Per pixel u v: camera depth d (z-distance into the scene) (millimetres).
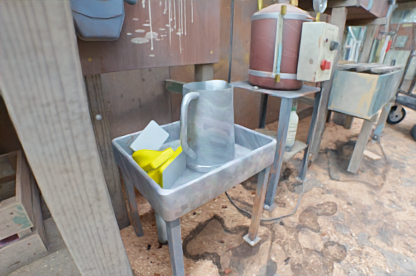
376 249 680
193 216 864
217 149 537
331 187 1030
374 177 1095
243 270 644
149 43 601
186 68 1118
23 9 149
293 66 765
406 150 1398
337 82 949
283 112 742
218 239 765
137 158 519
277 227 805
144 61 611
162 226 690
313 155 1269
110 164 670
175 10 614
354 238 730
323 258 664
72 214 232
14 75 159
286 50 738
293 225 813
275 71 763
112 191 706
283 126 758
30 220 387
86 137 217
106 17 452
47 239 467
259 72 818
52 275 387
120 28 483
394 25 5763
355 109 916
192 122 523
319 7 632
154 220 831
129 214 864
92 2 422
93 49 510
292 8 702
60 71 180
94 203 247
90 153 225
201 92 486
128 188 656
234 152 596
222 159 553
